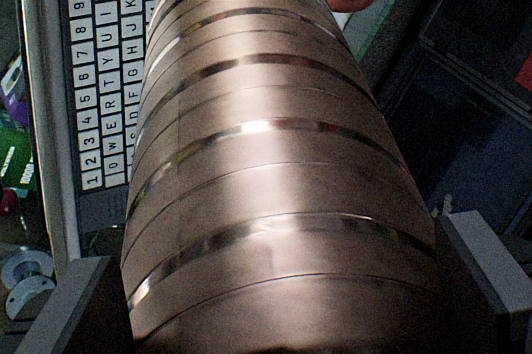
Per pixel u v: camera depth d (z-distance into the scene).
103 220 0.598
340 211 0.134
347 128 0.166
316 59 0.197
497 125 1.701
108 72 0.547
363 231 0.129
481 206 1.662
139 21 0.541
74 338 0.094
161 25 0.251
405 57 2.022
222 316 0.113
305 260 0.120
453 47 1.832
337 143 0.157
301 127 0.161
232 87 0.181
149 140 0.186
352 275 0.117
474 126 1.752
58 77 0.274
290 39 0.205
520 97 1.632
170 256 0.135
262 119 0.164
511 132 1.665
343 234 0.127
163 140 0.177
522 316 0.081
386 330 0.106
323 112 0.169
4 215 0.585
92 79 0.543
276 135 0.157
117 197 0.595
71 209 0.300
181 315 0.119
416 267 0.125
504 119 1.691
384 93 2.040
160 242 0.142
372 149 0.162
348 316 0.108
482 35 1.773
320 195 0.138
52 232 0.473
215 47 0.205
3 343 0.101
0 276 0.629
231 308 0.114
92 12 0.524
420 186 1.820
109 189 0.588
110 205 0.595
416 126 1.894
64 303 0.103
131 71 0.554
